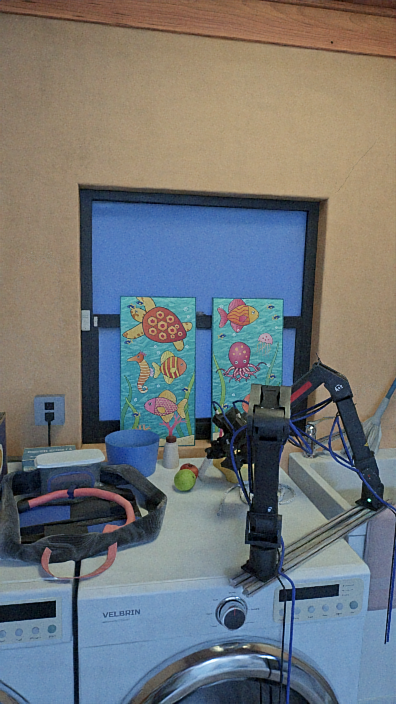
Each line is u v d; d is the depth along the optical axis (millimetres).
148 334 1909
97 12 1634
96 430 1959
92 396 1929
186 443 1955
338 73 1827
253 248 1999
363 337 2012
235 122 1788
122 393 1900
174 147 1763
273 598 1105
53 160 1698
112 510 1345
